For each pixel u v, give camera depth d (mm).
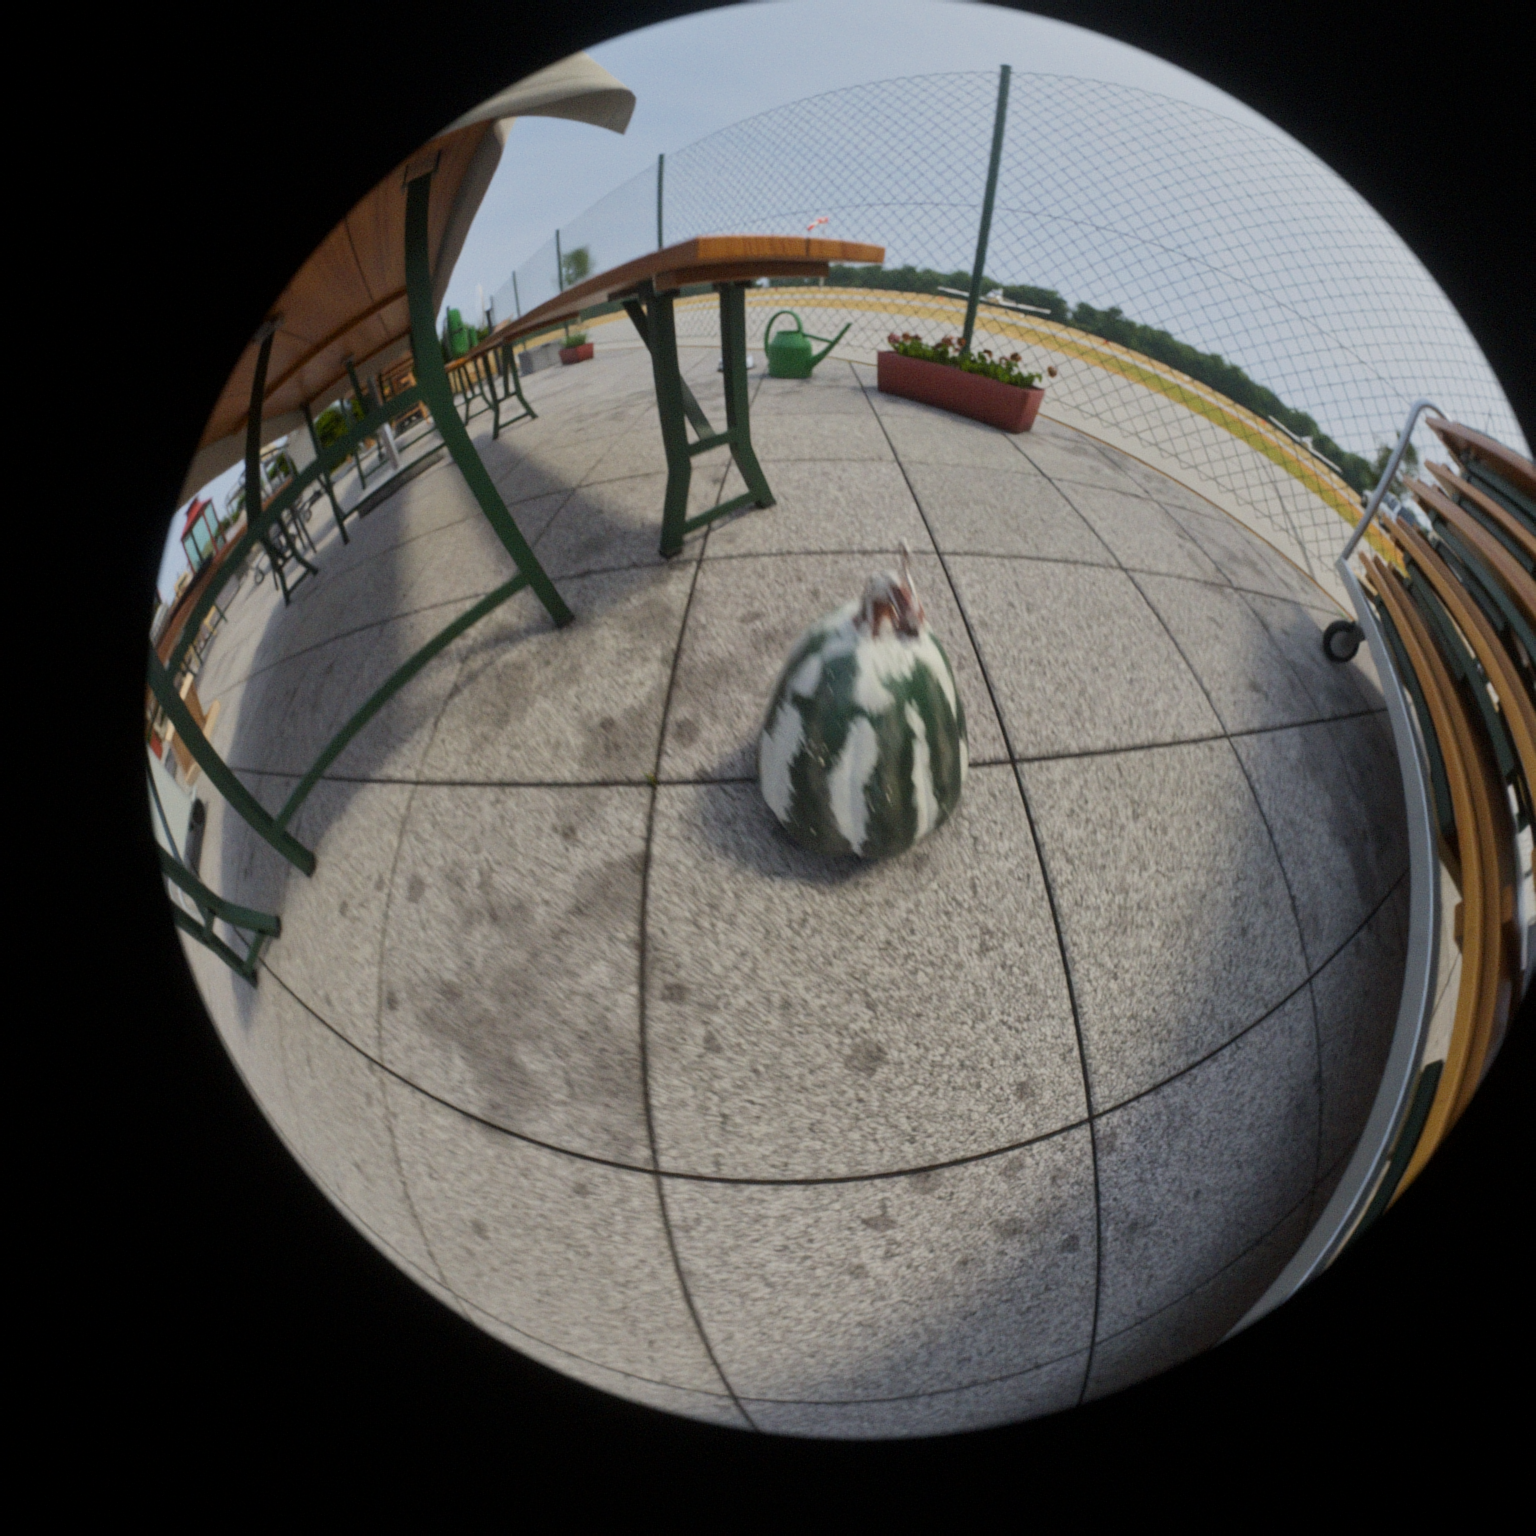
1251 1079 248
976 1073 297
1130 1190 200
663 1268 139
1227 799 469
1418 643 350
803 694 281
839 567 670
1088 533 828
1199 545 911
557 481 884
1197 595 750
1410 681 365
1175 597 730
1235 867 411
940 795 327
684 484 599
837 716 272
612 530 724
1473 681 177
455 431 275
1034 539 779
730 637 569
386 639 542
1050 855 423
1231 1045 284
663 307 369
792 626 587
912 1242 190
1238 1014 302
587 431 1130
